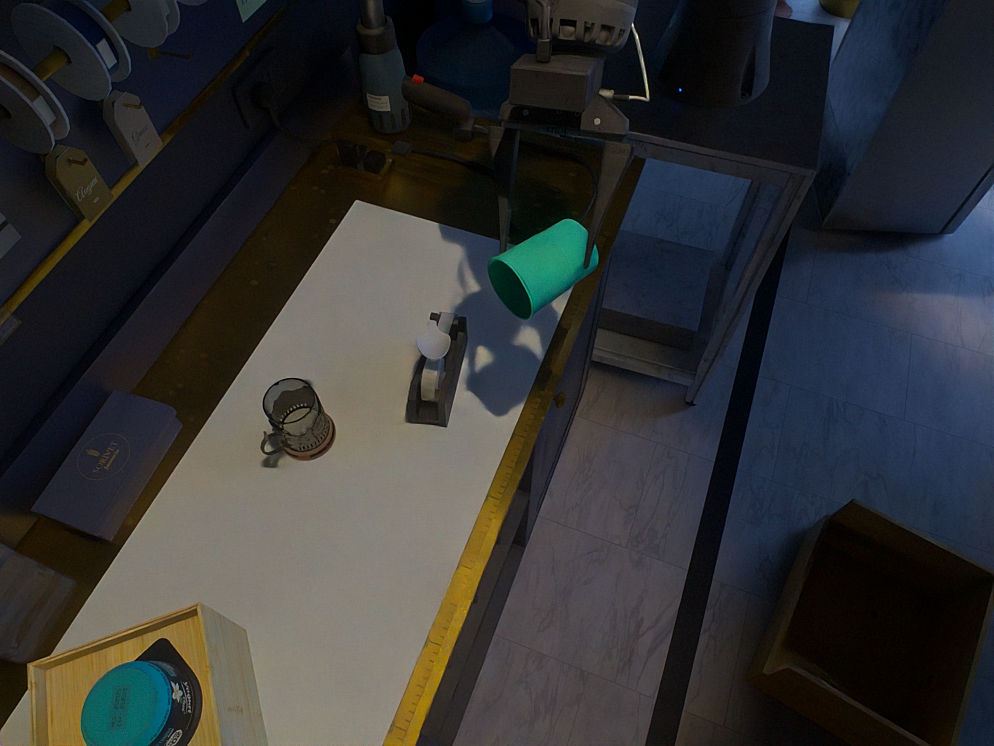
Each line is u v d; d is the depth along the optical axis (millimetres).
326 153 1268
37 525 906
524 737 1587
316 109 1234
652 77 1387
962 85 1862
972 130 1982
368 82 1195
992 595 1486
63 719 669
